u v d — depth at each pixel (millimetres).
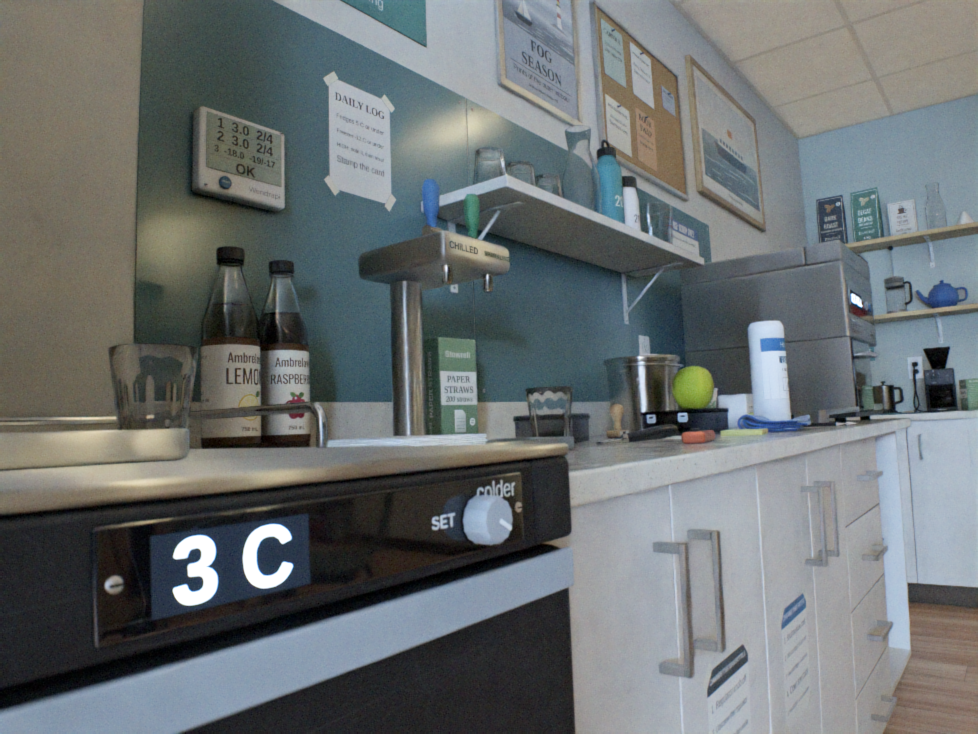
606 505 671
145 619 242
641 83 2296
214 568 264
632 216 1851
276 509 289
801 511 1200
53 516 225
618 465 649
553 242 1683
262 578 280
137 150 956
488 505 374
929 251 3517
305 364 987
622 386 1677
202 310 1012
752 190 3144
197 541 260
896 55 3057
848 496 1506
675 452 818
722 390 2131
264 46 1138
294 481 300
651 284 2226
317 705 297
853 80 3297
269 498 289
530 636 421
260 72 1127
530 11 1797
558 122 1868
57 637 221
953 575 2928
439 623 359
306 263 1168
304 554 297
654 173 2306
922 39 2918
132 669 244
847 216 3834
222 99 1067
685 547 719
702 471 800
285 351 965
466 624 375
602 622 646
